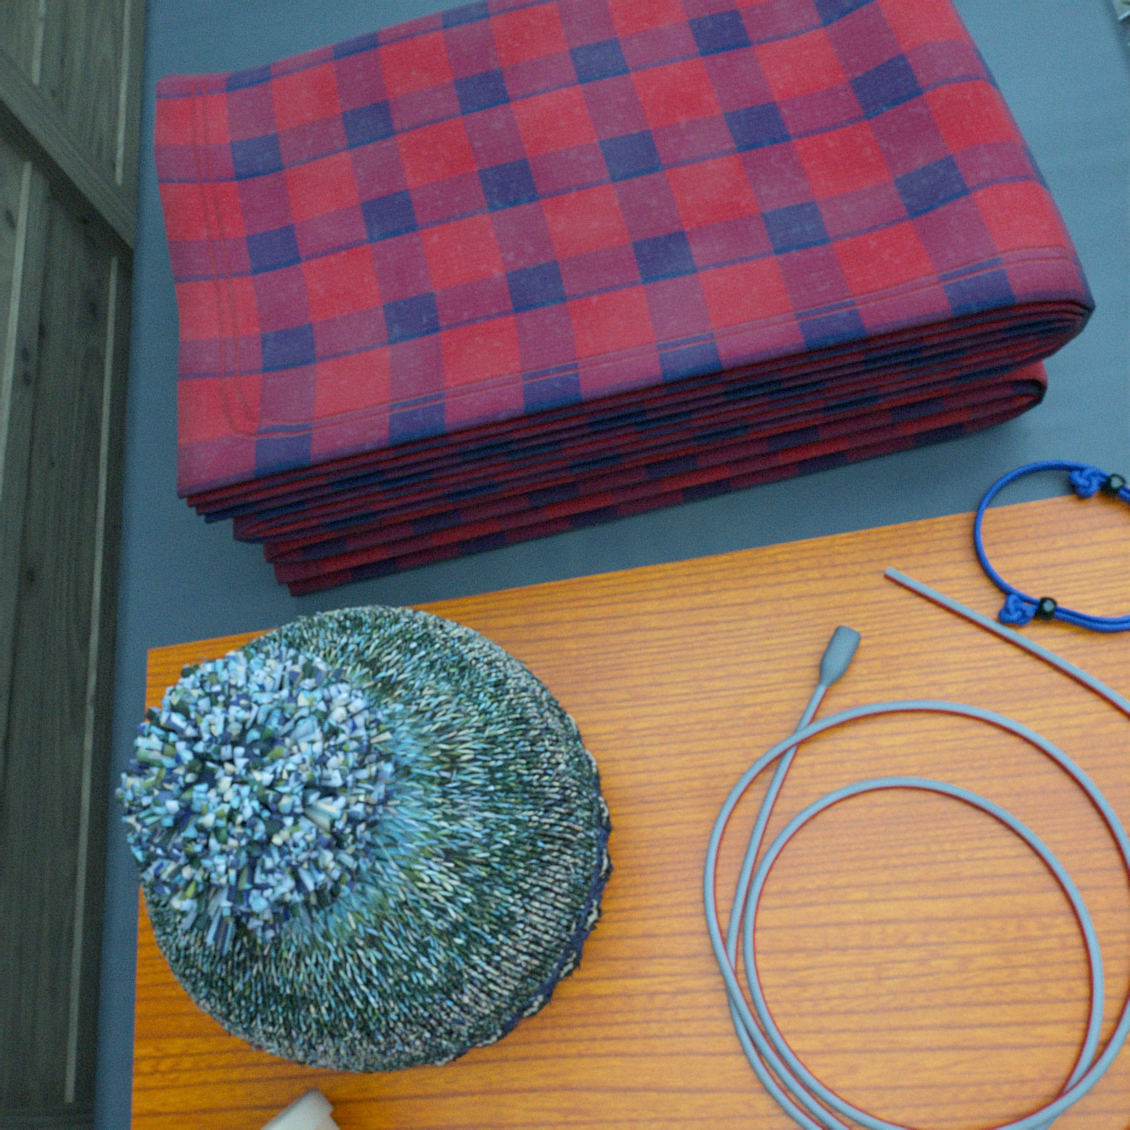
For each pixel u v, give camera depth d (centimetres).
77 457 76.3
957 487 49.4
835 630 47.1
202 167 49.9
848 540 49.3
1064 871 42.8
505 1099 43.8
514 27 50.3
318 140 50.1
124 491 57.3
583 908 39.2
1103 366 50.2
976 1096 41.0
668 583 50.0
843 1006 42.8
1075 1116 40.3
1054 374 50.4
